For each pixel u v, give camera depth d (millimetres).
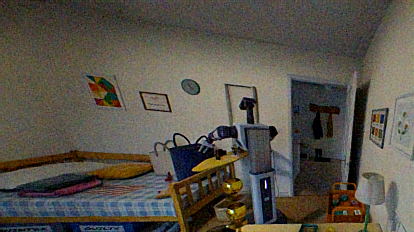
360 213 1278
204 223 1928
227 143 2308
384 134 1028
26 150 1726
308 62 2150
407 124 701
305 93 4563
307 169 4090
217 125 2216
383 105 1109
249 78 2102
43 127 1818
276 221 1745
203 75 2016
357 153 2160
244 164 2439
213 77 2039
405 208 695
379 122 1141
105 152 2111
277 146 2431
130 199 1525
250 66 2063
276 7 1283
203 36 1899
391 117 937
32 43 1701
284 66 2121
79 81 1853
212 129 2222
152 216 1568
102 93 1910
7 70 1601
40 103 1791
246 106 1401
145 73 1923
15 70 1641
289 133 2386
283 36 1786
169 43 1872
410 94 671
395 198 808
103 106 1952
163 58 1905
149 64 1902
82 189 1561
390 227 763
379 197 749
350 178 2787
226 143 2306
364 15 1261
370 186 735
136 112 2028
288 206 2449
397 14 942
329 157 5258
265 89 2170
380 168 1090
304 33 1663
